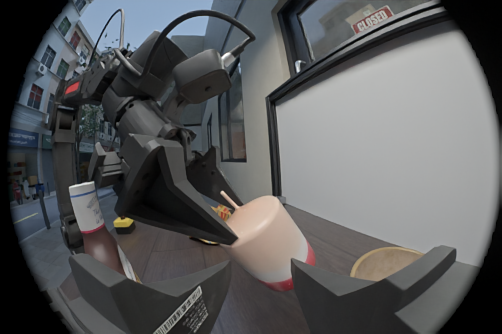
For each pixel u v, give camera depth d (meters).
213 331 0.126
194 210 0.094
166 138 0.113
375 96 0.284
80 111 0.176
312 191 0.567
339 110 0.408
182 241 0.407
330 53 0.342
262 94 1.005
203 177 0.171
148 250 0.329
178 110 0.129
